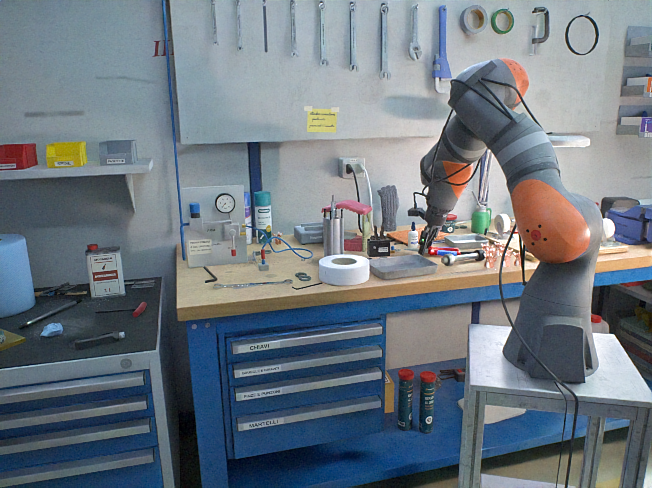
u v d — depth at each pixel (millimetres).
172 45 1917
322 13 1966
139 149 1975
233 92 1970
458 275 1647
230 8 1895
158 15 1880
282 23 1956
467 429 1312
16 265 1708
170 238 2087
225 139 2005
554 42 2273
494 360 1395
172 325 2177
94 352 1450
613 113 2501
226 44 1922
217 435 1565
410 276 1636
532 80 2290
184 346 2213
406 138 2250
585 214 1230
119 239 2035
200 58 1910
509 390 1259
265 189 2141
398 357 2512
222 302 1451
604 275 1816
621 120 2503
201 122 1966
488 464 2099
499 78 1337
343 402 1643
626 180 2619
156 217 2053
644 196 2675
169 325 2173
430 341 2539
